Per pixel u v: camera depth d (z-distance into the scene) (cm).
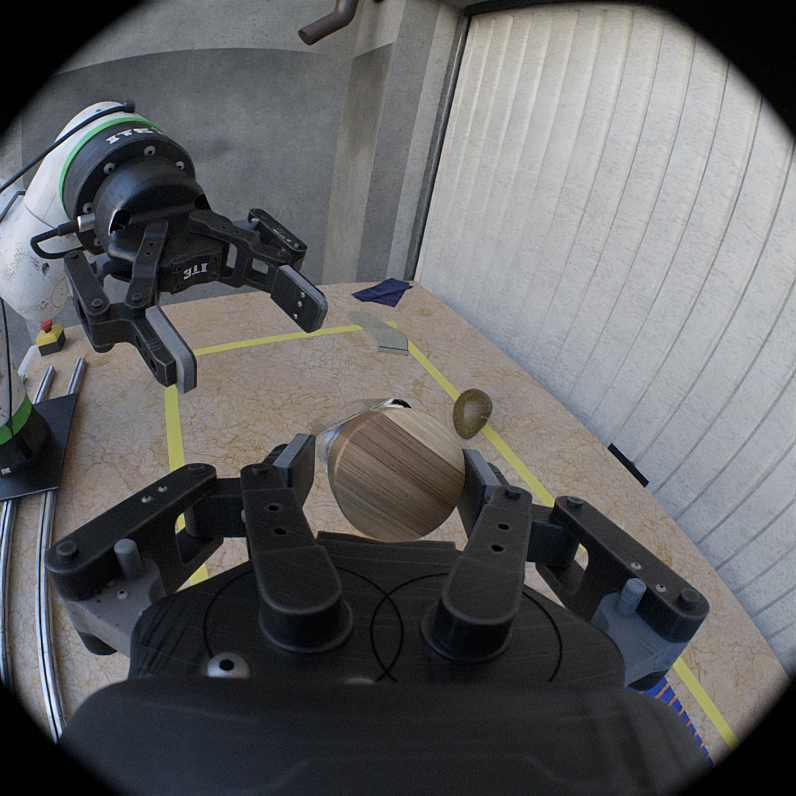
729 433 57.0
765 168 33.0
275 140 127.8
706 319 58.0
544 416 78.3
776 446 46.2
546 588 46.1
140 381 63.6
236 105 107.5
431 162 124.2
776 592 42.9
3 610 21.8
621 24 41.4
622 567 6.6
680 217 56.4
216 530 9.1
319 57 106.1
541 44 64.5
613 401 85.7
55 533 35.1
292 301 18.6
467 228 120.4
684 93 40.8
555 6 52.2
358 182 131.7
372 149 116.4
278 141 128.8
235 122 113.1
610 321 81.6
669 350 68.8
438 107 110.3
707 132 41.2
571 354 95.3
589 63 56.5
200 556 8.4
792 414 42.1
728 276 50.5
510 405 79.1
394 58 89.4
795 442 41.9
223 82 96.8
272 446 58.4
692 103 40.2
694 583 47.2
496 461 64.9
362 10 93.4
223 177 128.4
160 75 79.8
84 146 13.6
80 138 13.6
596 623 6.1
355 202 137.6
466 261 125.5
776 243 37.7
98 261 13.3
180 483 8.2
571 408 99.0
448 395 77.7
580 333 91.0
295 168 142.0
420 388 77.9
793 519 41.5
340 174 145.3
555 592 8.9
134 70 71.3
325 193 157.9
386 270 155.7
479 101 94.8
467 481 12.6
